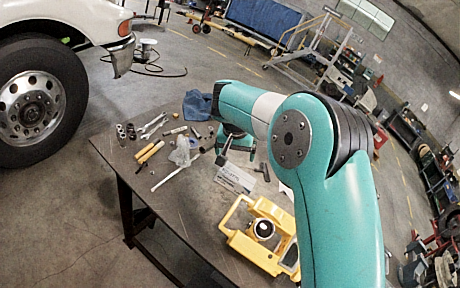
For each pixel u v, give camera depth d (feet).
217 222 2.122
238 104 0.932
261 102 0.785
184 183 2.317
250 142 1.690
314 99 0.489
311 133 0.485
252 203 1.939
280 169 0.611
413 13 10.960
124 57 4.713
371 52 18.004
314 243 0.471
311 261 0.472
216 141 1.919
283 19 15.297
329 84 16.467
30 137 3.913
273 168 0.656
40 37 2.633
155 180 2.226
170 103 3.225
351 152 0.462
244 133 1.648
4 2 1.437
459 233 4.275
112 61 4.440
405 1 10.288
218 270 1.794
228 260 1.882
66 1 2.437
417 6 9.096
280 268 1.663
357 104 15.943
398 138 20.497
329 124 0.447
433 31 10.134
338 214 0.434
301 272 0.520
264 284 1.803
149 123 2.749
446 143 12.960
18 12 1.784
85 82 4.301
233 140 1.726
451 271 3.854
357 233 0.401
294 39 16.126
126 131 2.557
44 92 3.391
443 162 12.647
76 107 4.520
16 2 1.627
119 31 4.053
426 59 12.888
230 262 1.873
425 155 16.114
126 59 4.856
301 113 0.512
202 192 2.312
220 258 1.874
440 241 5.498
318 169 0.478
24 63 2.613
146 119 2.814
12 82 2.701
